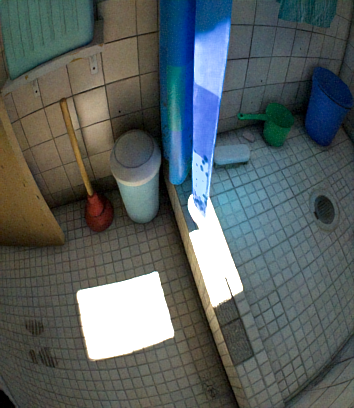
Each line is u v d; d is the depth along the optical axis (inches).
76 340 23.52
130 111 30.33
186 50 19.68
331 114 33.53
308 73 37.66
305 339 20.56
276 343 20.88
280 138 36.53
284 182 34.09
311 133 39.33
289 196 32.67
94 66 24.25
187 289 29.94
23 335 20.61
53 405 14.13
